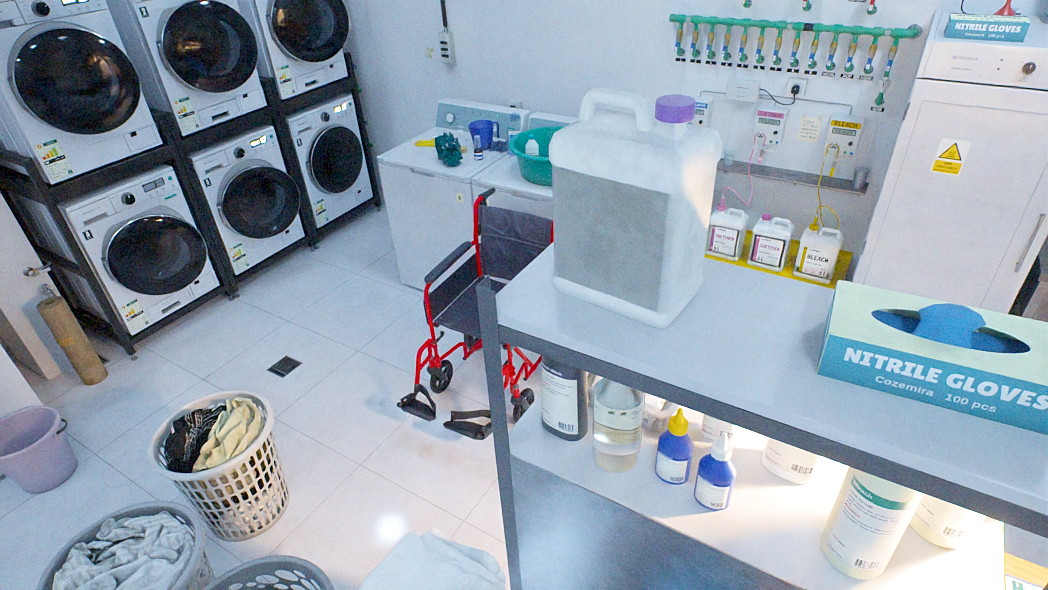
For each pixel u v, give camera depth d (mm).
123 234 3283
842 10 2829
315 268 4390
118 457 3008
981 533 878
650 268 774
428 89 4392
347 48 4603
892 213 2589
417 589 1688
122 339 3525
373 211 5095
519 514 1126
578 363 833
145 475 2908
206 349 3680
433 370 3117
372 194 4971
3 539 2652
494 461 2882
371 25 4366
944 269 2593
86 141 3105
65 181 3090
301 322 3861
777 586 848
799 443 704
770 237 3211
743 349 781
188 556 1986
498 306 883
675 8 3213
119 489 2847
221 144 3767
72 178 3118
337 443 3019
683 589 972
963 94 2249
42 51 2754
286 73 3992
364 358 3543
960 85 2240
